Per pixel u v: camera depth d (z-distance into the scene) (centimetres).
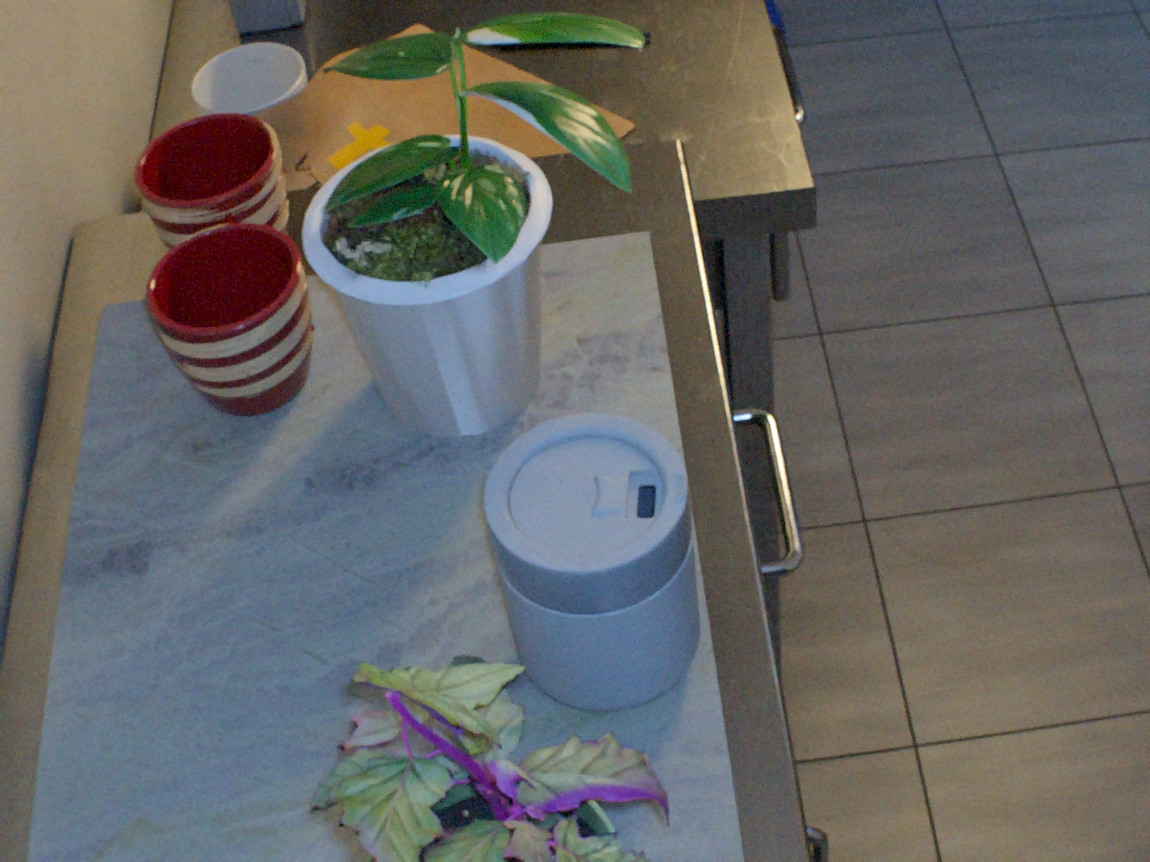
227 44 142.6
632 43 78.0
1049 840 168.0
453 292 85.4
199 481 95.5
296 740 83.6
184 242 96.2
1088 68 247.6
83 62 119.1
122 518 94.2
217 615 89.2
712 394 95.9
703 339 98.8
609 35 78.8
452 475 93.9
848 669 184.2
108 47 126.1
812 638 187.4
